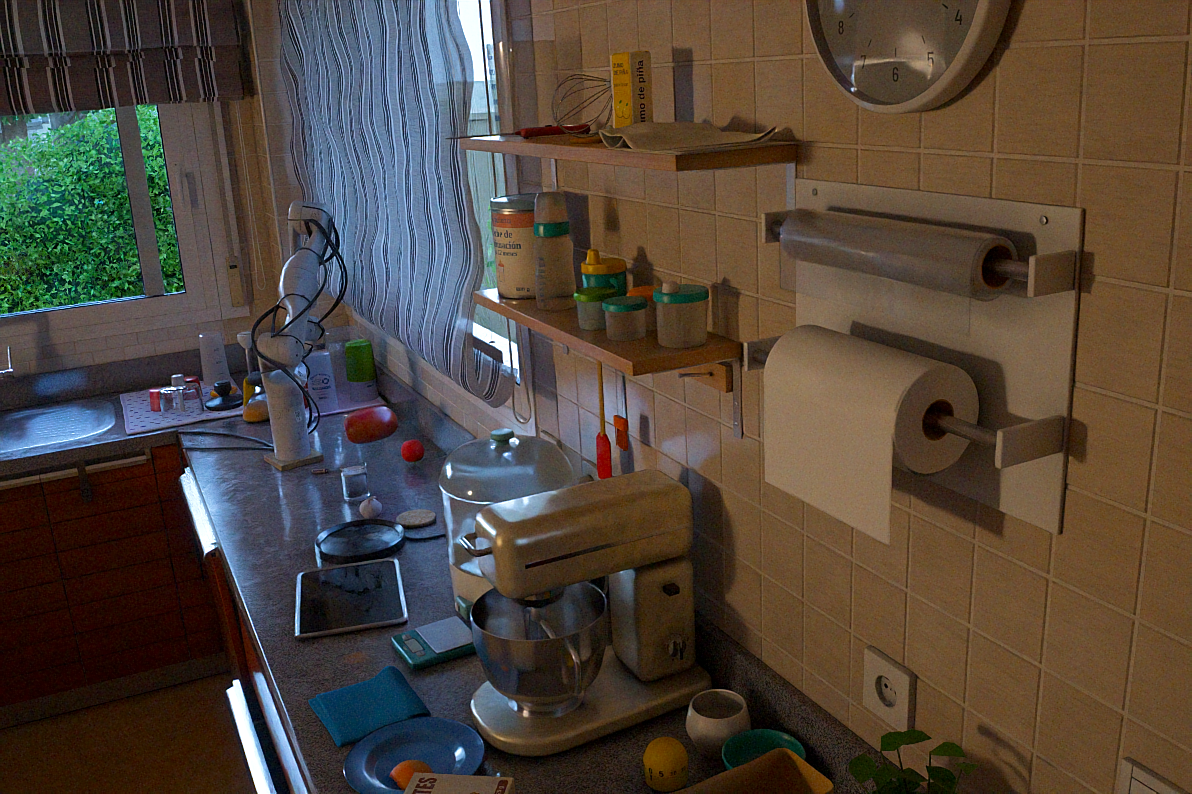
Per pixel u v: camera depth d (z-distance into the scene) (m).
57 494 3.063
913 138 1.102
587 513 1.513
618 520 1.527
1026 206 0.977
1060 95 0.927
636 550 1.551
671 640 1.610
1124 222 0.892
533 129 1.678
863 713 1.360
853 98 1.117
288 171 3.505
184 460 3.204
